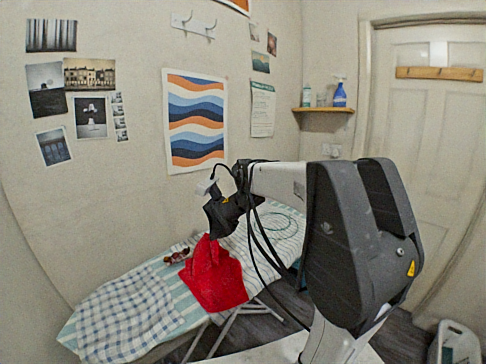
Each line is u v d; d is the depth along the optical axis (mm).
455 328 555
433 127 666
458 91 517
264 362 285
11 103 245
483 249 479
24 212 315
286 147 1159
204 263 468
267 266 536
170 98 554
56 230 387
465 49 422
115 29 370
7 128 252
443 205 689
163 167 609
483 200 497
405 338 718
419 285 823
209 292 426
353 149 986
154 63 486
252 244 657
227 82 707
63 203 395
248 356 300
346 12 754
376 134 926
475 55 394
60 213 392
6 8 153
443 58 522
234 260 542
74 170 404
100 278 507
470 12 304
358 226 91
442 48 507
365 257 85
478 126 484
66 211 404
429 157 716
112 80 415
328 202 103
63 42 288
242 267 543
